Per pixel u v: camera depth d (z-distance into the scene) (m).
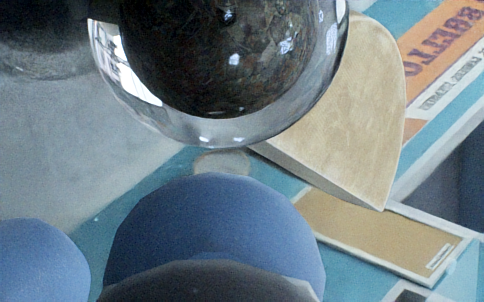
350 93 0.429
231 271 0.059
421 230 0.638
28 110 0.341
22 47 0.331
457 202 0.672
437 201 0.644
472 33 0.609
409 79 0.561
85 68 0.357
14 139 0.340
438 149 0.621
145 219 0.095
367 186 0.470
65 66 0.349
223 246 0.091
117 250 0.096
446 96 0.607
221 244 0.091
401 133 0.486
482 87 0.646
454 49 0.596
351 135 0.441
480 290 0.762
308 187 0.508
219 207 0.094
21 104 0.338
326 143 0.424
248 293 0.057
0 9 0.319
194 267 0.060
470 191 0.684
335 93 0.419
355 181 0.457
